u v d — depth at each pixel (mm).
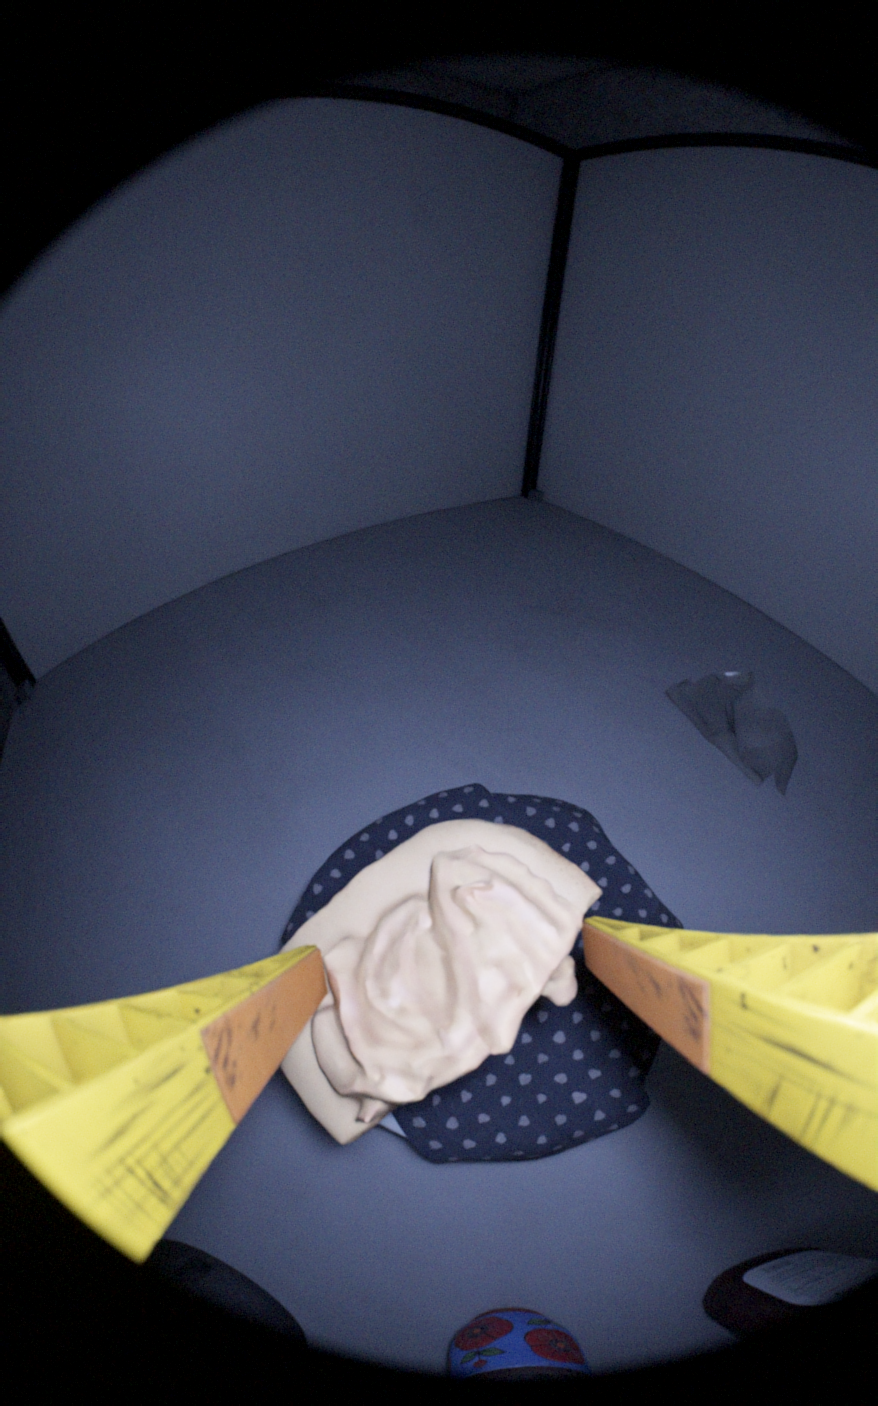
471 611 580
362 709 429
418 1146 116
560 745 422
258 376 425
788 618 668
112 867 247
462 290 511
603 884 233
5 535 224
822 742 468
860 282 206
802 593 623
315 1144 146
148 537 462
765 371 448
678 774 410
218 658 465
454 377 663
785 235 226
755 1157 144
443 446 773
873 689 575
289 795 344
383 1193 128
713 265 361
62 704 364
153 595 528
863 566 504
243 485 543
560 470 912
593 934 101
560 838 251
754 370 461
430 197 299
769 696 522
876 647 543
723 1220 104
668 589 706
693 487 690
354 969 95
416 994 89
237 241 202
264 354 402
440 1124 125
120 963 191
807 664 601
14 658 316
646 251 414
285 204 187
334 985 90
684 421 622
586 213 404
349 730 407
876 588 501
